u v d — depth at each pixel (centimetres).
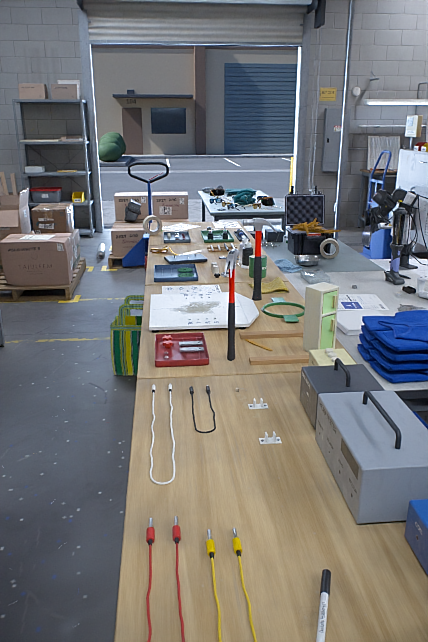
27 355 396.1
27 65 763.7
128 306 347.0
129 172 570.9
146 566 88.5
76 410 320.1
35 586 198.4
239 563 88.4
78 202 792.7
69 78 774.4
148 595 82.6
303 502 103.4
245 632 77.0
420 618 79.2
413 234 532.9
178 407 138.1
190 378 153.8
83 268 613.0
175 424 130.3
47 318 471.4
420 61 813.2
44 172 780.7
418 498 96.4
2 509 238.0
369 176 823.2
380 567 88.3
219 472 112.3
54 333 437.6
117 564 208.2
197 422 131.2
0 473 262.5
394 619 79.0
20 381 356.2
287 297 225.3
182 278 247.3
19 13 742.2
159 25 758.9
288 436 125.2
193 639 76.0
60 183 820.0
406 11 788.8
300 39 783.2
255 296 220.5
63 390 344.1
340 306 226.6
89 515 234.3
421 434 103.5
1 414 315.8
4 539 220.8
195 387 148.6
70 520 231.3
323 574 84.9
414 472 94.5
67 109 787.5
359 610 80.5
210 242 328.4
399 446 98.5
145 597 82.7
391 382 160.0
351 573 87.1
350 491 99.8
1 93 772.2
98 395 337.7
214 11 760.4
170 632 77.0
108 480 257.3
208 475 111.4
